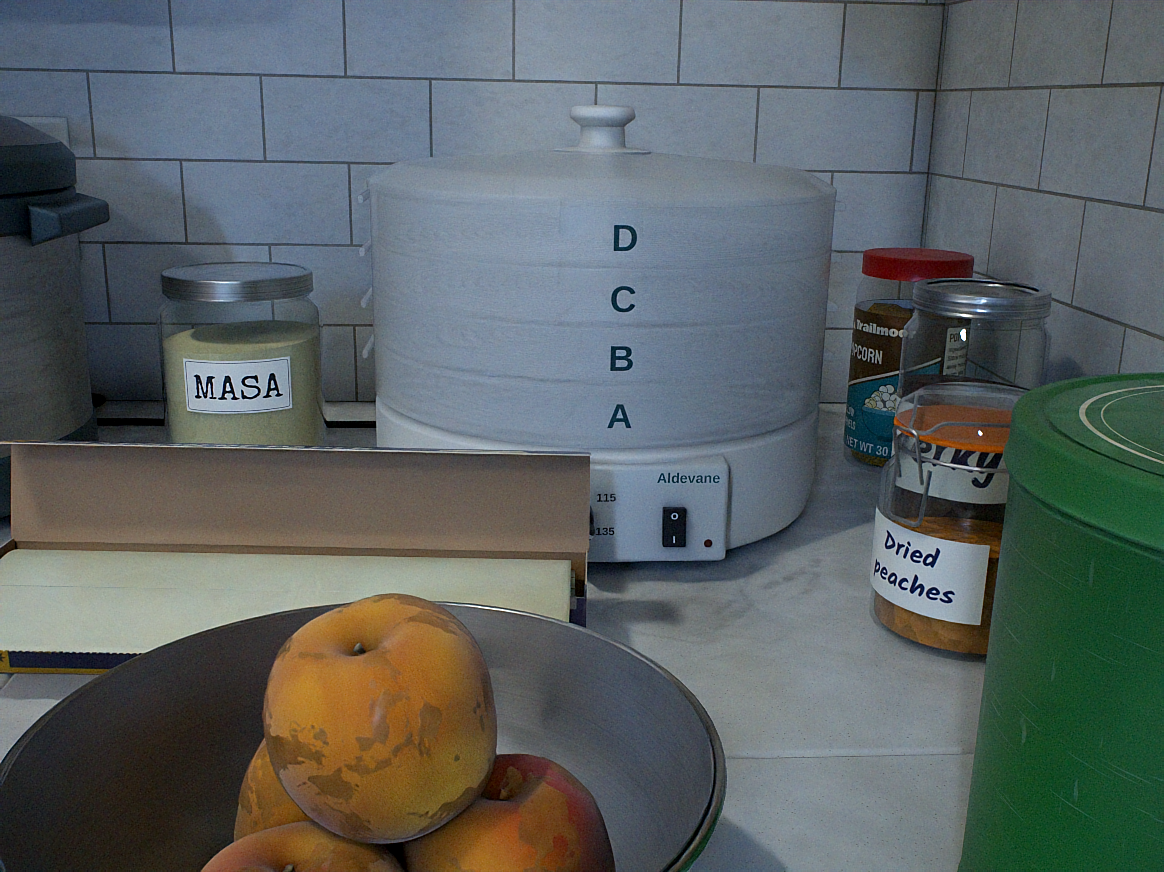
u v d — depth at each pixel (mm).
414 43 1053
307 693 330
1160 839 330
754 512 747
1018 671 375
